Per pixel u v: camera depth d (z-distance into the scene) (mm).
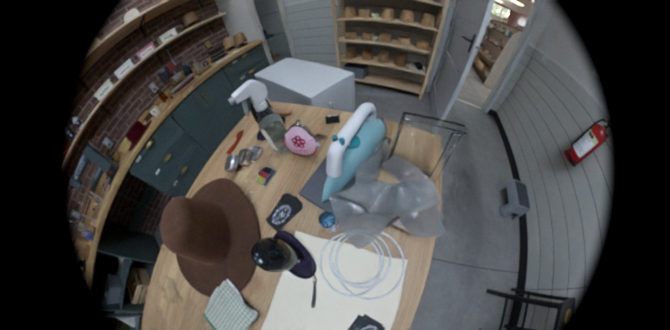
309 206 383
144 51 484
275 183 425
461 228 973
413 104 1768
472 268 793
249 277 290
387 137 464
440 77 1462
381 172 415
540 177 705
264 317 241
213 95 1168
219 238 300
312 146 406
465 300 677
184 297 239
